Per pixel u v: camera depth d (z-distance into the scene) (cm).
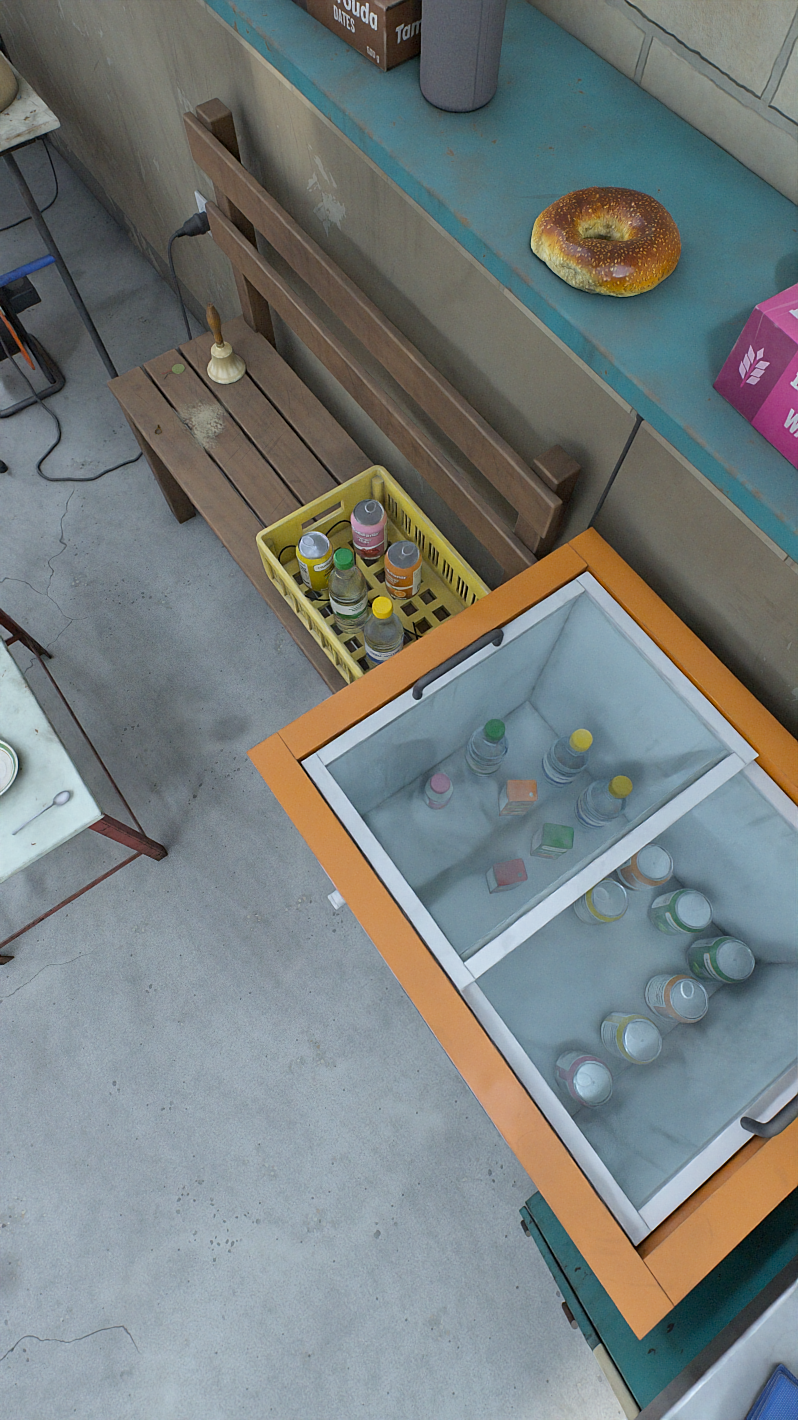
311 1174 139.2
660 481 87.6
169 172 167.7
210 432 147.9
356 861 77.6
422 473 121.2
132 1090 144.3
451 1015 72.2
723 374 48.3
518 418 105.2
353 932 155.1
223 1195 137.9
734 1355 61.0
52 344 214.4
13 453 200.1
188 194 165.4
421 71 59.1
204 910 156.7
